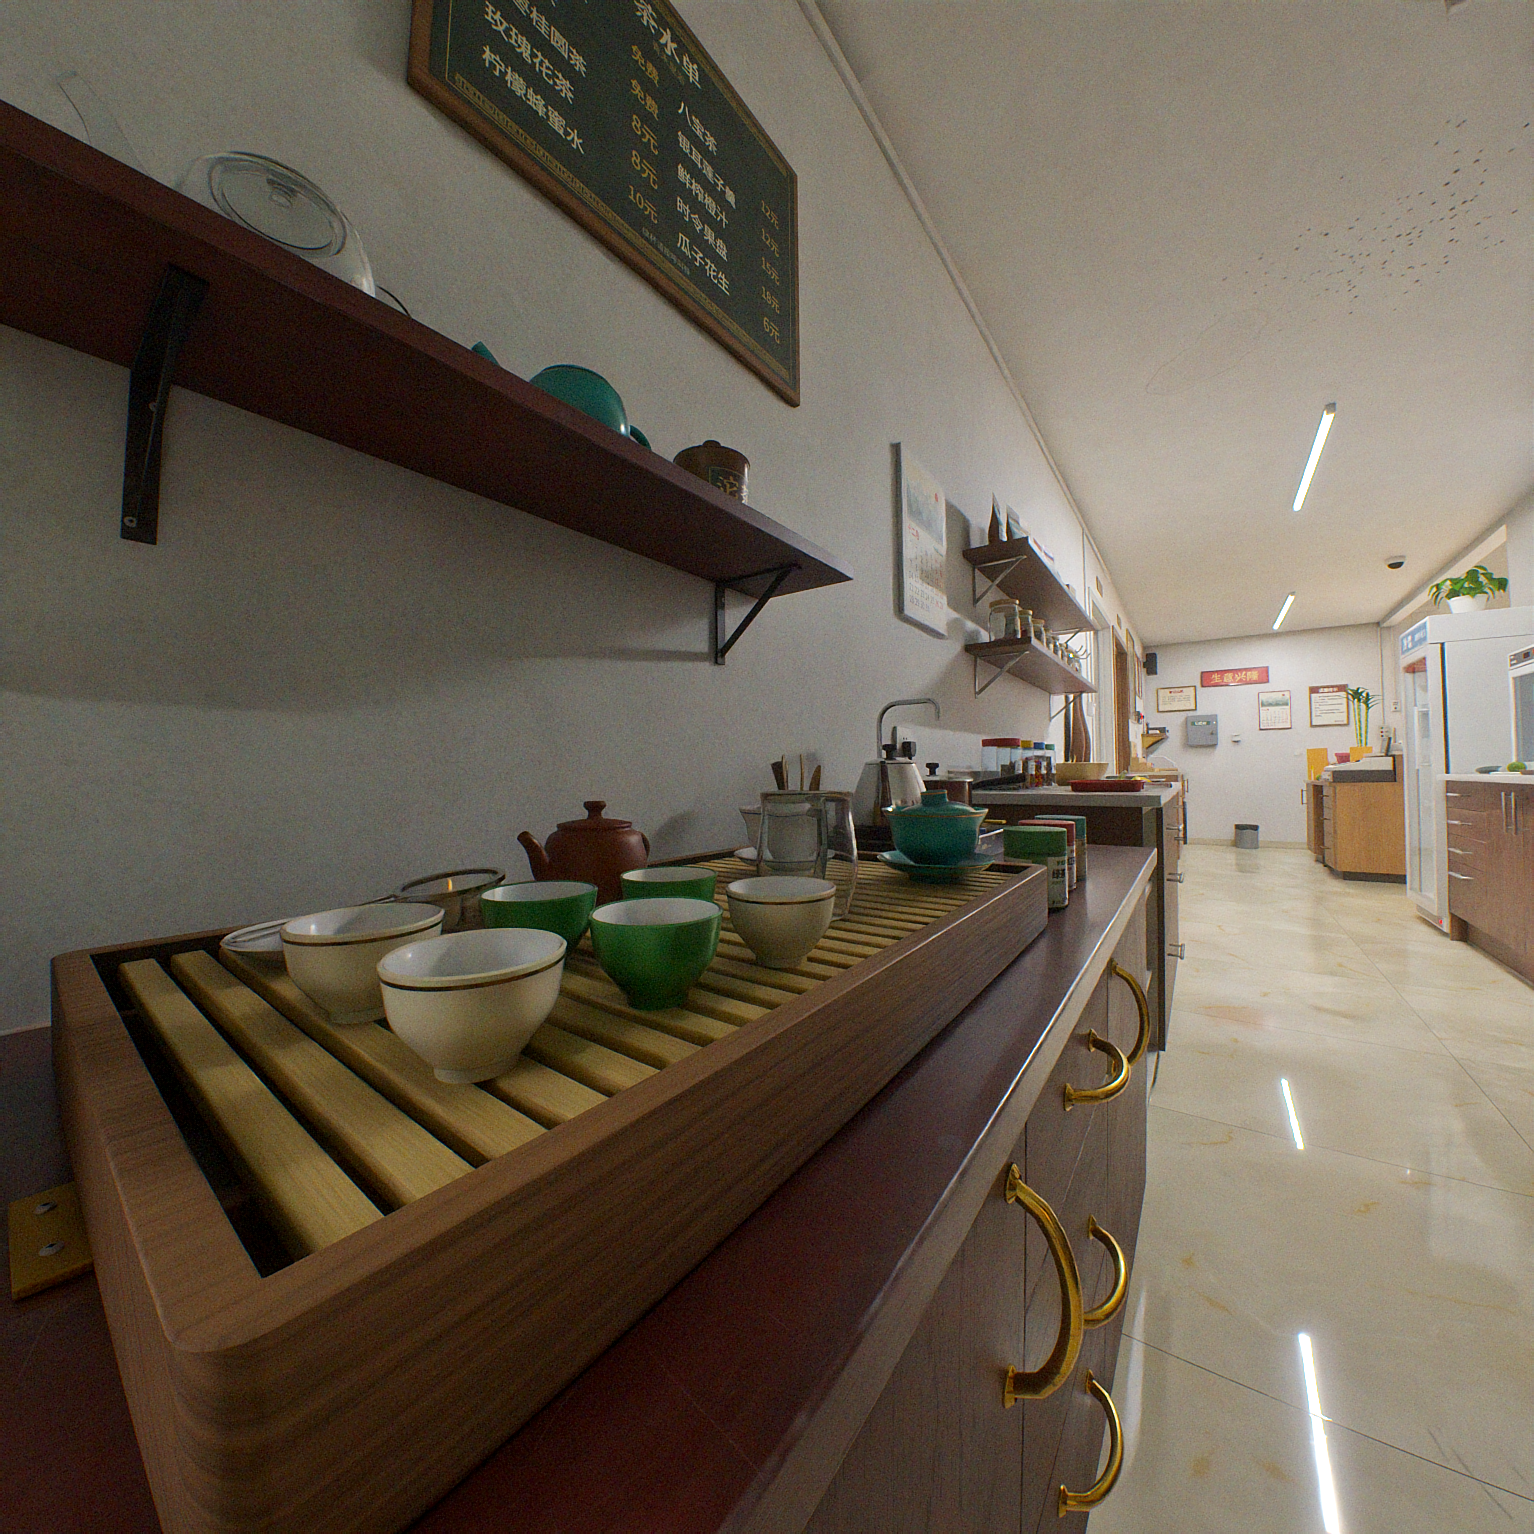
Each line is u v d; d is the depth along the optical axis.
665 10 0.788
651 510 0.625
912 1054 0.310
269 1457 0.094
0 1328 0.151
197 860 0.413
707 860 0.692
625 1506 0.118
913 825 0.527
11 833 0.343
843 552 1.187
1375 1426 0.747
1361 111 1.310
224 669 0.428
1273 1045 1.886
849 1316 0.164
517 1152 0.144
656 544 0.718
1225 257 1.742
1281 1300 0.956
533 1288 0.134
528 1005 0.192
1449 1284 0.960
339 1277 0.106
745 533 0.688
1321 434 2.617
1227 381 2.325
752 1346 0.155
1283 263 1.755
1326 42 1.177
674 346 0.813
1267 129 1.366
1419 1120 1.441
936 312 1.664
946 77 1.280
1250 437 2.724
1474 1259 1.008
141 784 0.390
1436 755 3.040
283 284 0.322
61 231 0.280
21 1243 0.177
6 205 0.263
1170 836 2.094
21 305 0.324
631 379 0.750
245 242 0.307
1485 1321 0.885
